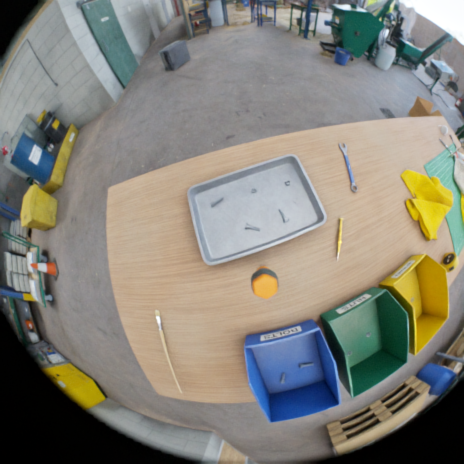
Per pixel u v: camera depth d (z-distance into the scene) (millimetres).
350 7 1478
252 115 1659
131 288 313
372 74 2178
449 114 1996
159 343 250
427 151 469
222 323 291
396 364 117
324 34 3049
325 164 446
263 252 361
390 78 2208
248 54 2315
